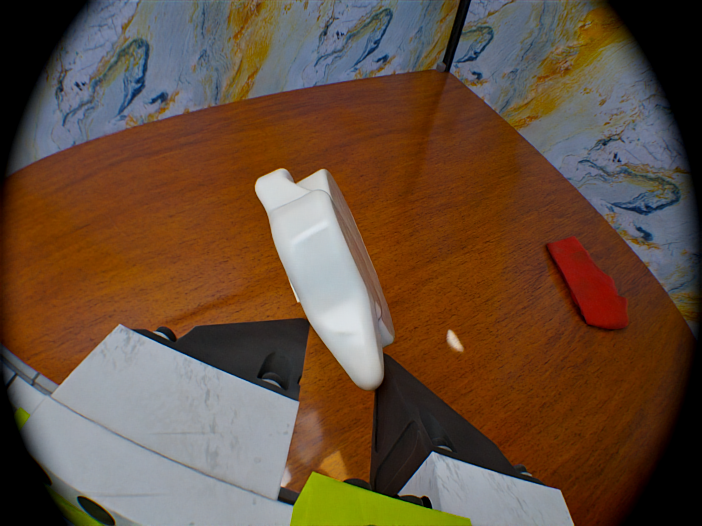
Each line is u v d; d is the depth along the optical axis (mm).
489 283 470
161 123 580
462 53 784
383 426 107
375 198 536
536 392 388
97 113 514
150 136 557
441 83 794
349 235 137
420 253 484
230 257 439
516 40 642
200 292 406
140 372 57
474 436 93
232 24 533
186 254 433
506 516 64
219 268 428
